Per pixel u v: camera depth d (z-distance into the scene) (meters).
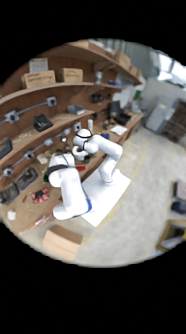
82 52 0.229
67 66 0.356
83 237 0.742
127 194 1.349
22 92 0.194
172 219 0.823
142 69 1.211
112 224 0.948
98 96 0.907
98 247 0.626
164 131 2.948
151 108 2.926
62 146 0.884
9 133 0.353
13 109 0.292
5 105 0.222
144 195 1.337
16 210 0.318
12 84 0.169
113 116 1.234
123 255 0.493
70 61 0.327
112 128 1.266
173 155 2.288
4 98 0.134
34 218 0.337
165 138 3.053
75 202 0.187
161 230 0.775
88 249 0.582
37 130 0.433
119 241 0.717
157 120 2.789
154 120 2.880
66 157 0.324
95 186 0.733
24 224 0.265
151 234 0.754
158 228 0.820
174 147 2.665
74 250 0.412
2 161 0.248
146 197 1.306
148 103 2.844
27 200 0.417
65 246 0.433
